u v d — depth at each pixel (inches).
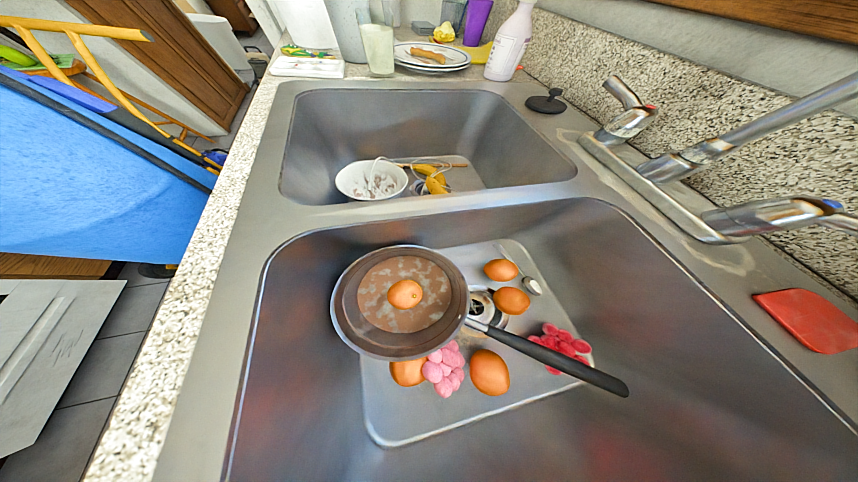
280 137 8.50
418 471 7.00
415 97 13.14
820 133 6.15
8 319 22.43
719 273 6.32
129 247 19.08
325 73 12.36
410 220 6.94
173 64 48.32
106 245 17.73
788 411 5.11
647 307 7.66
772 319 5.57
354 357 9.28
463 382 9.57
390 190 16.20
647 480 5.60
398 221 6.81
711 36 7.94
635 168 8.26
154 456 3.35
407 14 24.54
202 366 3.97
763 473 5.22
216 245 5.61
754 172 7.41
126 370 27.80
